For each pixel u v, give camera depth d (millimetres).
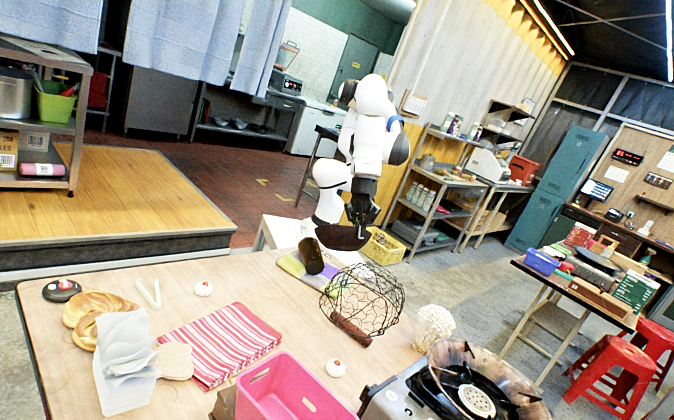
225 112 5479
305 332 980
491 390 894
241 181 4052
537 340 3049
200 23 1857
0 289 1696
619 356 2267
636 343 3135
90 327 724
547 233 4830
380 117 1052
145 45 1756
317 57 6110
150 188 2565
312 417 643
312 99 6157
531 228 5038
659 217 4486
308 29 5746
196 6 1817
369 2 5982
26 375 1400
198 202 2622
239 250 2731
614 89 4820
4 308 1628
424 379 798
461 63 3428
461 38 3193
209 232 2345
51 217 1893
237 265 1156
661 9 3426
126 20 3833
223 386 747
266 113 5968
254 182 4163
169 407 669
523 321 2446
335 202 1544
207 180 3748
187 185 2821
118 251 2030
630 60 4464
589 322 3786
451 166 4195
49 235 1762
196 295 965
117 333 638
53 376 649
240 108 5613
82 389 645
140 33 1710
